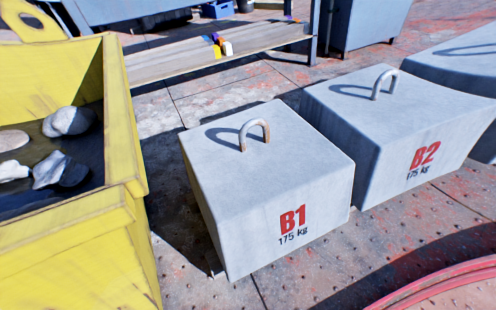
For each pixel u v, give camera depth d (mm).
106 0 1347
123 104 567
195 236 1084
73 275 466
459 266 868
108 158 434
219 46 1939
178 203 1222
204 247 1043
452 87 1108
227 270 799
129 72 1652
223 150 876
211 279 946
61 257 429
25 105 1034
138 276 550
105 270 494
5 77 971
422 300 933
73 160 750
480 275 923
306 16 3169
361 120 917
